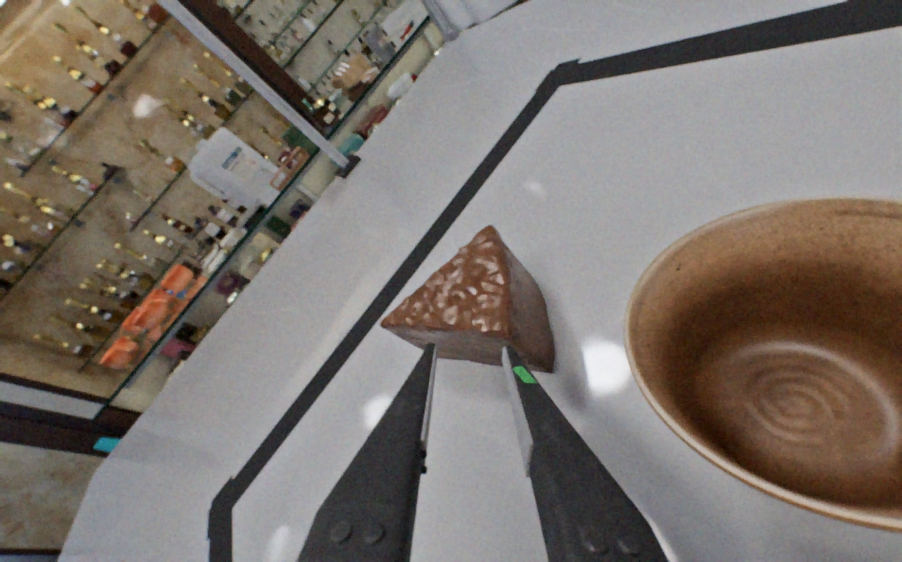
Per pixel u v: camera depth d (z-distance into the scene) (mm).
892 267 95
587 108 328
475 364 247
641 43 330
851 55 197
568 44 425
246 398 456
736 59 248
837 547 113
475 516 190
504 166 365
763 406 131
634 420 167
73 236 1921
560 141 327
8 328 1898
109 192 1943
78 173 1854
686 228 203
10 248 1808
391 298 364
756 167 196
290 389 395
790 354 134
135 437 678
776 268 117
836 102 188
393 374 297
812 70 207
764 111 212
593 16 423
